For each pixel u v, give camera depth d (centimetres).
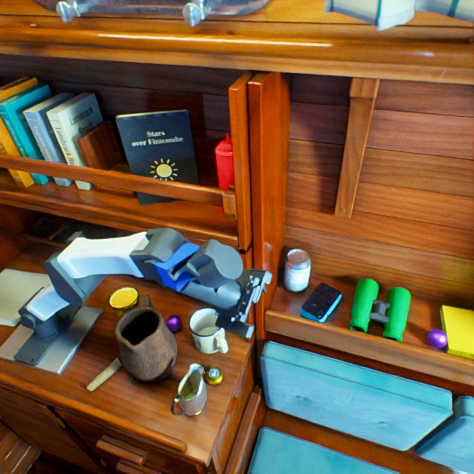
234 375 87.3
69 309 101.7
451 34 44.6
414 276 92.4
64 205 81.2
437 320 90.4
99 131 83.8
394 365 89.8
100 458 112.3
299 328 87.6
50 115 77.0
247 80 53.0
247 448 106.0
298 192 87.4
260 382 110.9
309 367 88.5
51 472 149.8
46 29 57.0
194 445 75.8
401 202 80.1
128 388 85.8
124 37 52.8
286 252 102.1
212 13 51.5
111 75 83.3
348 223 88.5
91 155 82.8
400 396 82.3
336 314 92.9
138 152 74.6
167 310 102.9
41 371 90.0
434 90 63.6
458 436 86.4
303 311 90.3
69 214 82.8
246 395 101.5
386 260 92.1
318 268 102.0
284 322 88.1
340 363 88.4
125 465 95.8
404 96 65.9
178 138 73.9
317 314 88.7
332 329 83.9
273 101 59.8
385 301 95.5
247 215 66.8
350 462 110.7
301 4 47.8
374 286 93.0
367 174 78.4
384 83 65.5
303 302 96.2
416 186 76.4
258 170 61.5
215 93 77.7
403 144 71.6
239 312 61.3
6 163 79.8
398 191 78.6
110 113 90.6
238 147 56.1
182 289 58.7
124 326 81.7
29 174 91.1
